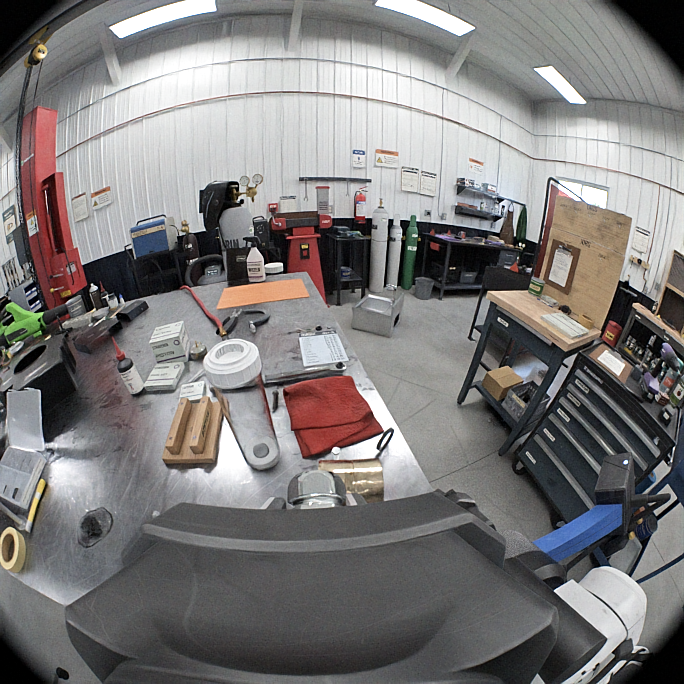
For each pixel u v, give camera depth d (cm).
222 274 254.8
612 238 73.0
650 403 44.9
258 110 207.3
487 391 158.8
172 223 236.3
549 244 119.9
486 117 255.6
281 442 48.1
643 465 37.9
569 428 81.4
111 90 111.3
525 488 110.2
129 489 33.8
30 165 50.5
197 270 265.9
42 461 29.3
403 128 257.8
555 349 91.7
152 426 48.2
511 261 348.5
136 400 54.6
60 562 14.6
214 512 6.1
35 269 91.6
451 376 204.1
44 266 98.1
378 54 182.5
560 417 87.2
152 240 222.2
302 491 11.4
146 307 107.1
